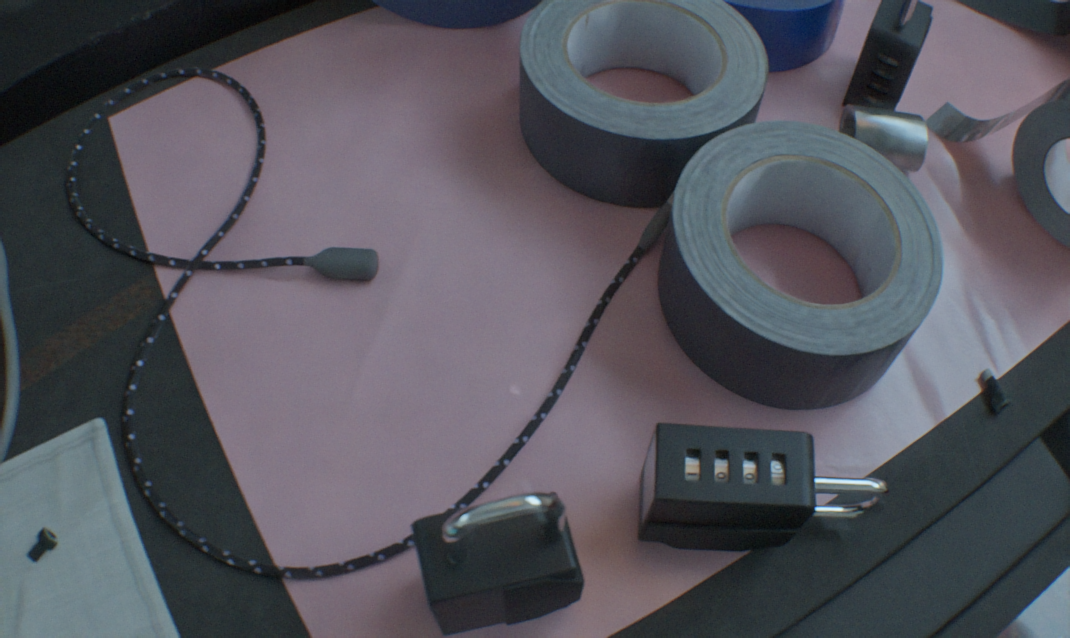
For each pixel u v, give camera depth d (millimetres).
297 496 345
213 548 328
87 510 337
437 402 368
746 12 437
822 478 306
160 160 438
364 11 499
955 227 421
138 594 319
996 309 395
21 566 321
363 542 336
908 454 357
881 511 344
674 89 465
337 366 376
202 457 353
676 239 350
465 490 348
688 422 364
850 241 397
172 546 332
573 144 399
